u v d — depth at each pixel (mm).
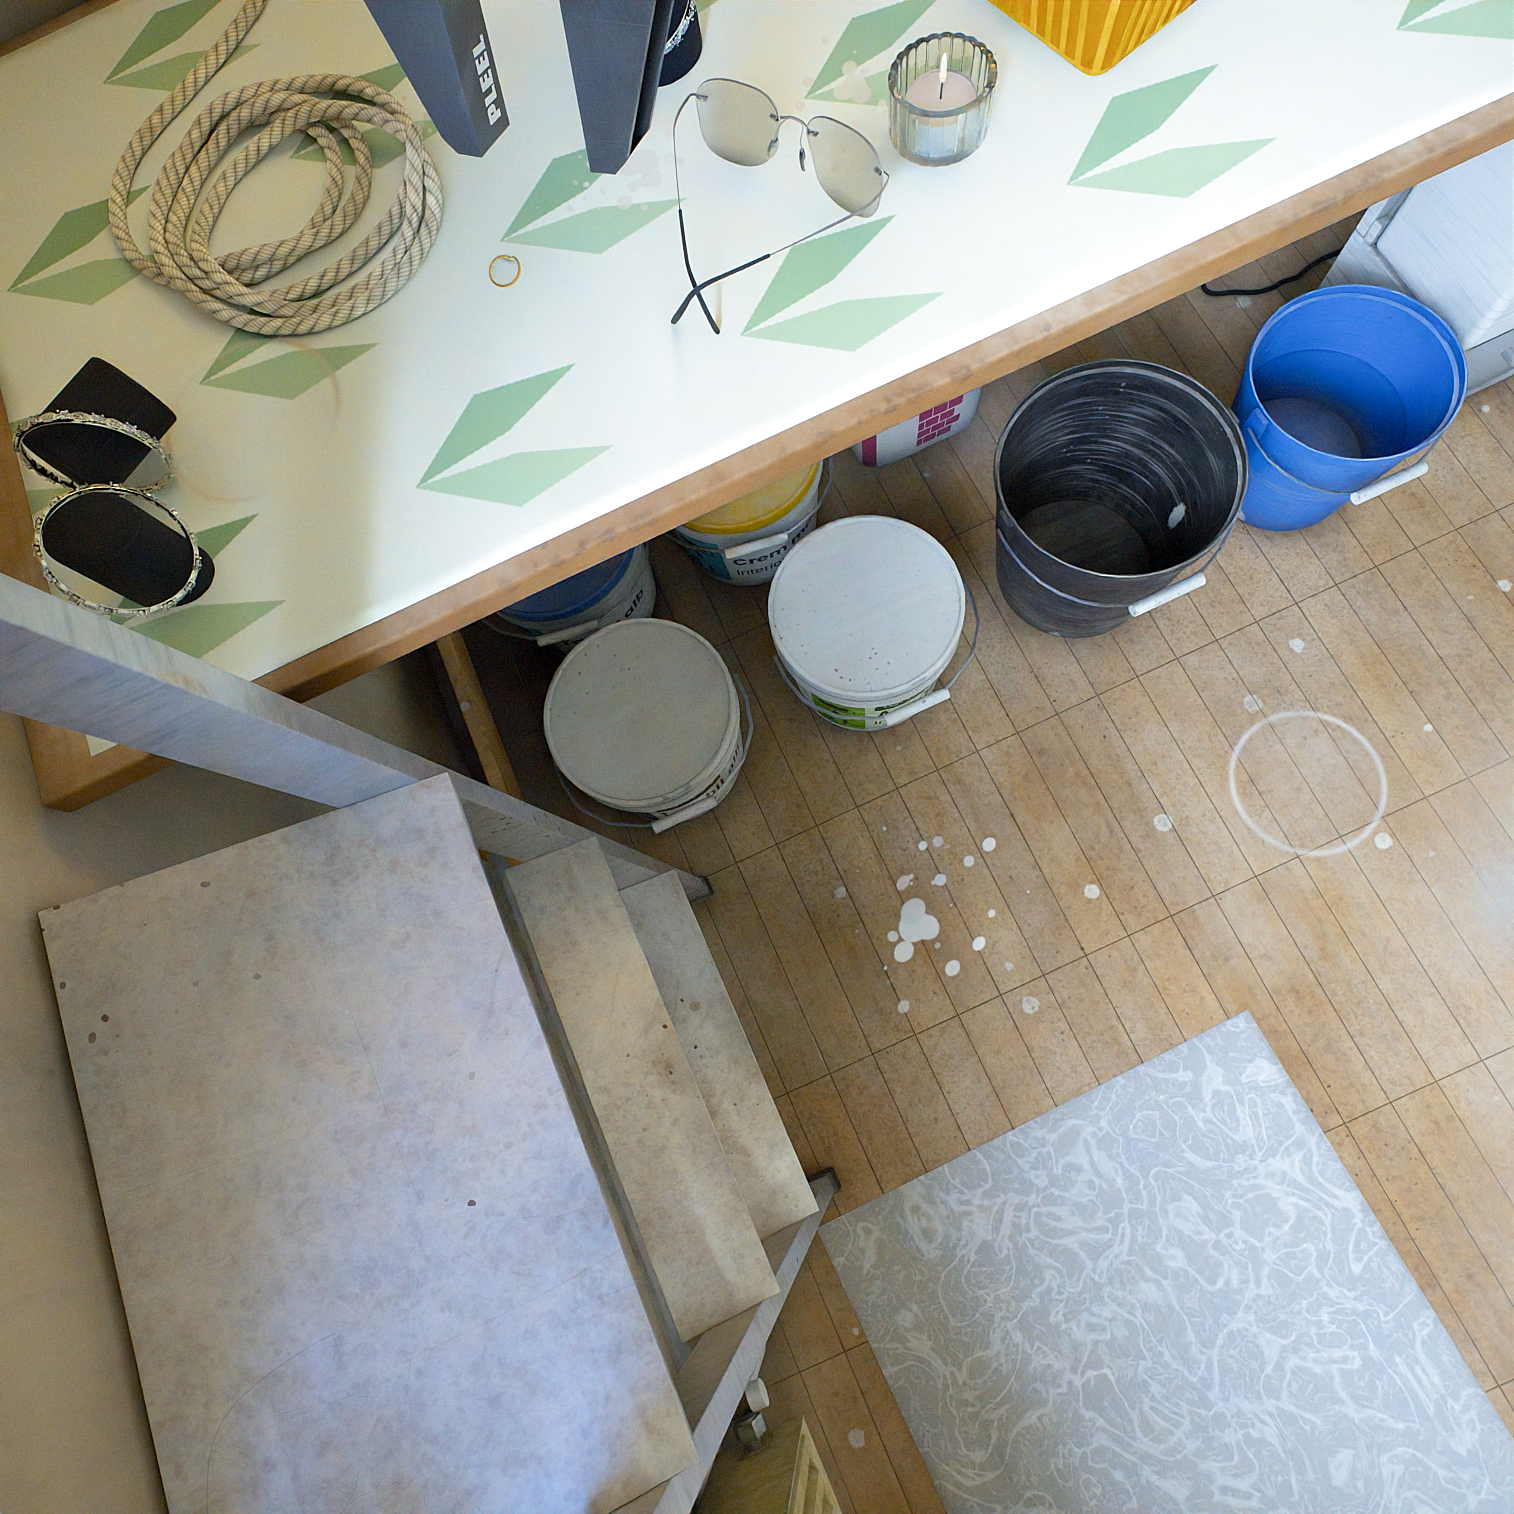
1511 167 971
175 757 405
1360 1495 1013
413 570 502
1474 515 1250
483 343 531
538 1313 452
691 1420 501
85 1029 466
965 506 1340
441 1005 494
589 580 1160
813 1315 1118
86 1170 449
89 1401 401
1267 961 1151
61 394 484
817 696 1164
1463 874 1148
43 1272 407
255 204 577
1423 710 1199
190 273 546
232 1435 418
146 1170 449
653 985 744
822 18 558
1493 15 504
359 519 513
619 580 1172
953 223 513
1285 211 491
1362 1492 1013
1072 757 1238
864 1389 1093
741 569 1287
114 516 458
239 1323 433
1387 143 493
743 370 507
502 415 518
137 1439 414
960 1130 1148
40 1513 363
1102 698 1252
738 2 569
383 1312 443
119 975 476
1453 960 1126
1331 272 1246
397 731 1125
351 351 541
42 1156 430
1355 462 1062
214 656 504
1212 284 1377
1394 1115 1095
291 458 529
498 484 508
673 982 978
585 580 1161
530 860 764
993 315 497
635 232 537
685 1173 700
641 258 532
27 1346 386
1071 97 524
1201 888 1180
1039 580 1073
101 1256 437
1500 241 1015
